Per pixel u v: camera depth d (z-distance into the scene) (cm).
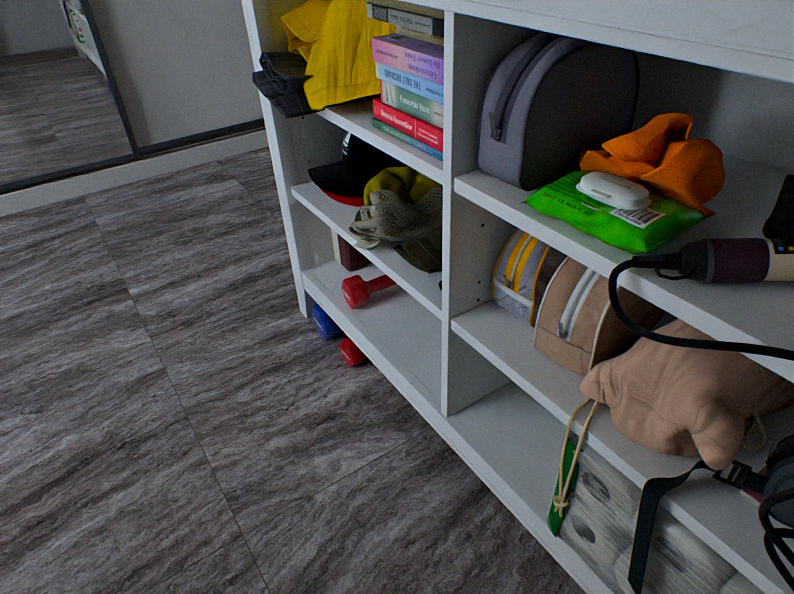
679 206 52.1
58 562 91.5
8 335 139.8
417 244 91.9
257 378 123.9
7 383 125.9
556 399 66.9
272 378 123.7
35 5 171.4
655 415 57.3
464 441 89.1
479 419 92.3
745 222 55.5
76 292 153.8
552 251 79.1
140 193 203.3
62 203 199.1
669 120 55.2
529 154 59.7
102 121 196.9
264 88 96.7
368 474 102.6
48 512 99.0
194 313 144.0
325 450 107.4
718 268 45.2
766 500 43.0
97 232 180.9
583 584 74.3
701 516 54.1
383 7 69.0
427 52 66.2
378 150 105.8
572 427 65.0
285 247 168.6
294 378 123.5
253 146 231.4
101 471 105.6
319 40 90.0
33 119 185.3
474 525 93.7
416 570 88.0
